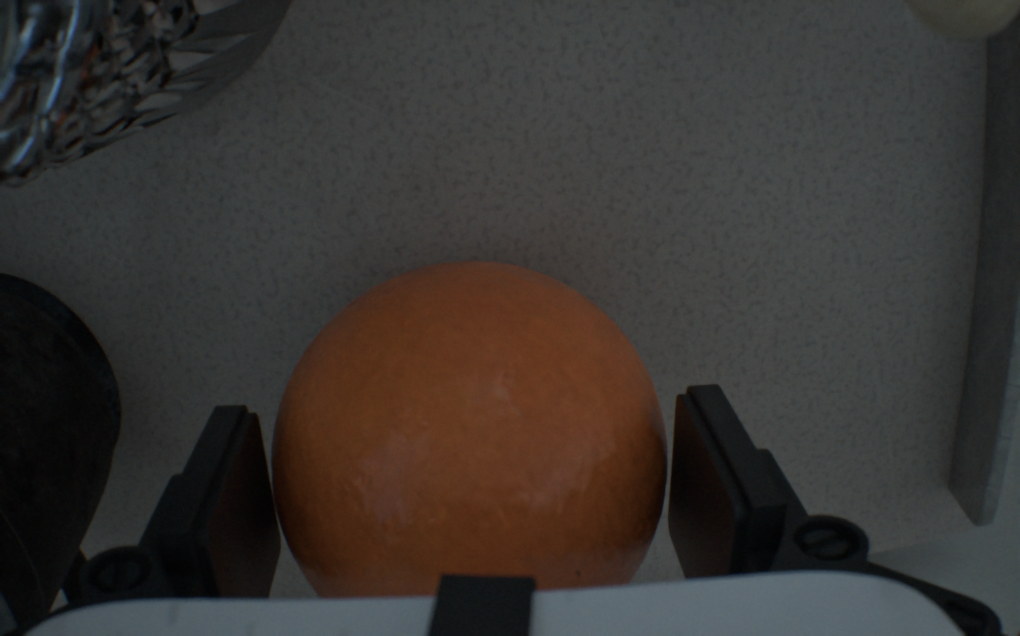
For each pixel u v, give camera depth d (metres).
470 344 0.135
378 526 0.125
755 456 0.126
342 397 0.134
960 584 0.243
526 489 0.126
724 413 0.139
